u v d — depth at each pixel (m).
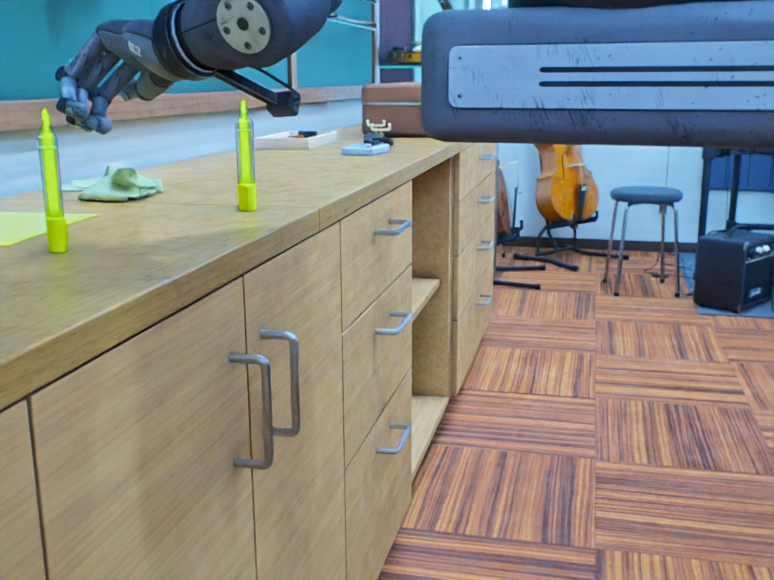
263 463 0.869
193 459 0.782
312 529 1.150
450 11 0.528
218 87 1.865
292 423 0.945
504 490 2.090
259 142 1.992
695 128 0.490
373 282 1.414
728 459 2.253
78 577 0.609
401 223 1.500
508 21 0.511
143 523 0.697
